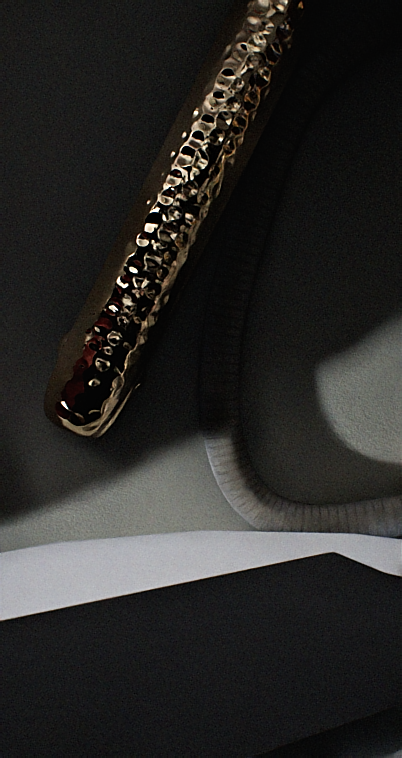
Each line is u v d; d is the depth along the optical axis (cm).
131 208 21.6
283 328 22.8
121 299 21.1
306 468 23.0
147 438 22.8
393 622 5.2
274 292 22.8
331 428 22.9
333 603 5.3
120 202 22.6
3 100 22.5
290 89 22.2
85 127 22.6
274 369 22.9
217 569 5.7
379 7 22.2
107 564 5.9
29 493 22.8
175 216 21.0
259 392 22.9
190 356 22.8
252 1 21.2
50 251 22.6
